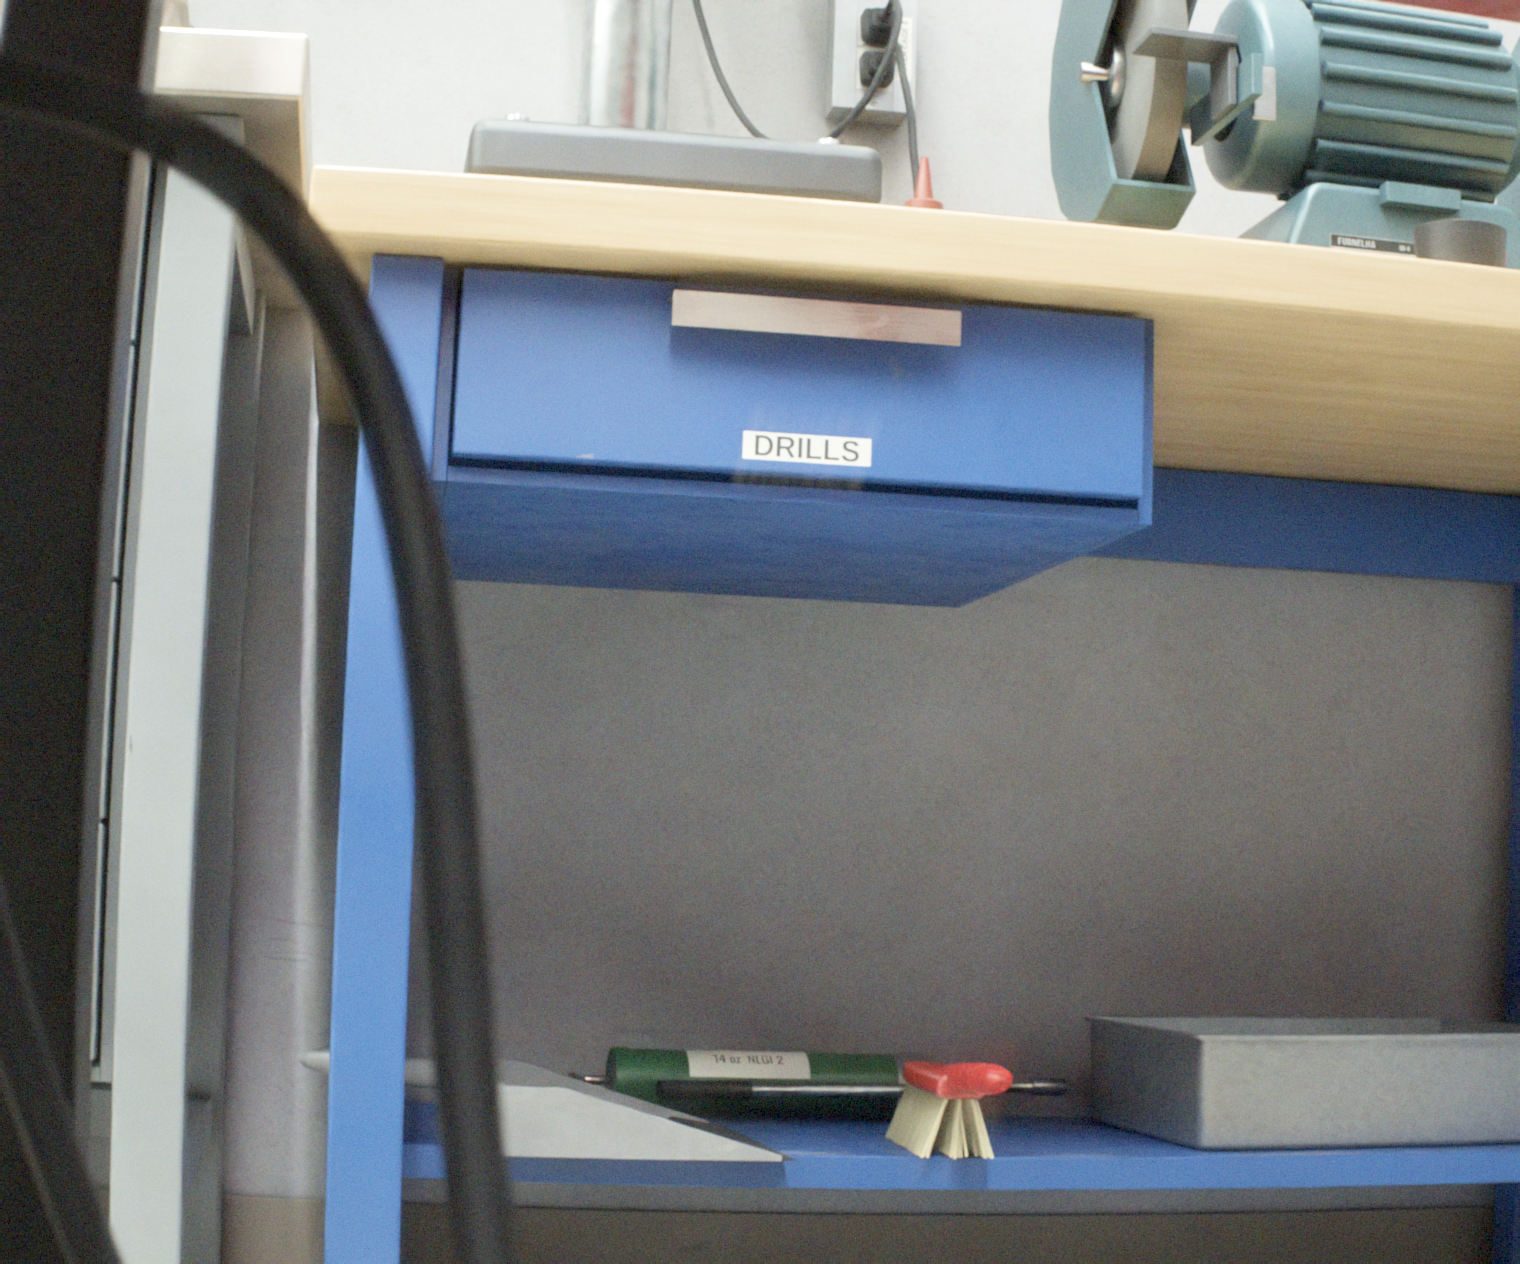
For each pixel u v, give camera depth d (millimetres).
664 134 1542
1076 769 2211
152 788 1519
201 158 284
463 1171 259
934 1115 1788
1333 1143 1879
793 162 1552
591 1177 1750
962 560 1820
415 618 276
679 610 2167
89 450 550
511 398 1534
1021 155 2257
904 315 1554
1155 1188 1816
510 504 1628
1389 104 1812
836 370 1569
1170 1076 1921
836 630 2188
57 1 557
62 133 555
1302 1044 1877
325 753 2106
